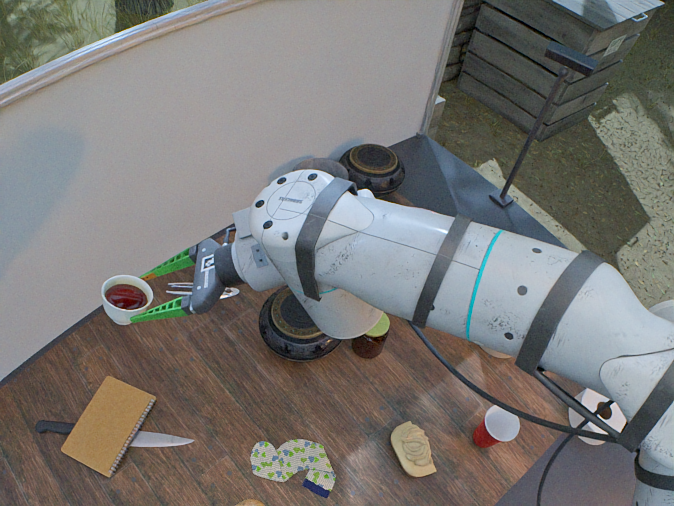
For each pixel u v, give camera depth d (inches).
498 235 12.72
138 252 39.81
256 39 27.82
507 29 83.31
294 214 15.00
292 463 37.01
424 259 13.39
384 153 44.42
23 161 24.46
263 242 15.54
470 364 40.67
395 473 37.16
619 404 11.51
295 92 34.99
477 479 37.14
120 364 39.78
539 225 47.35
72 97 23.19
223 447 37.50
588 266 11.25
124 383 38.69
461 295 13.11
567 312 11.44
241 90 31.45
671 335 10.30
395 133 49.19
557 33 76.15
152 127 29.40
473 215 47.17
